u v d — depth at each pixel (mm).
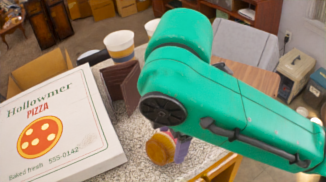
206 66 185
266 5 1528
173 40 186
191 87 164
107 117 463
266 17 1618
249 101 182
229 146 196
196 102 159
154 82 161
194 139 453
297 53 1710
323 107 1461
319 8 1448
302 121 203
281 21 1844
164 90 156
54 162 384
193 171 404
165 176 397
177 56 173
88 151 400
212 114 163
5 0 3952
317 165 197
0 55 3116
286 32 1847
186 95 158
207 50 194
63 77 596
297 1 1565
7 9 4013
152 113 175
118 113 529
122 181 395
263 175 1247
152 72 168
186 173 399
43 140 426
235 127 170
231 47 974
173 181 389
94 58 1706
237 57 956
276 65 1064
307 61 1614
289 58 1655
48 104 514
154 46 196
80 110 487
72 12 3500
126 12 3288
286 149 180
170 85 157
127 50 587
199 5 2113
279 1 1595
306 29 1622
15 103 534
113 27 3068
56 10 2661
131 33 607
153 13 3300
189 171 401
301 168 201
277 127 179
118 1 3128
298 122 198
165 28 194
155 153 391
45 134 439
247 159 1352
